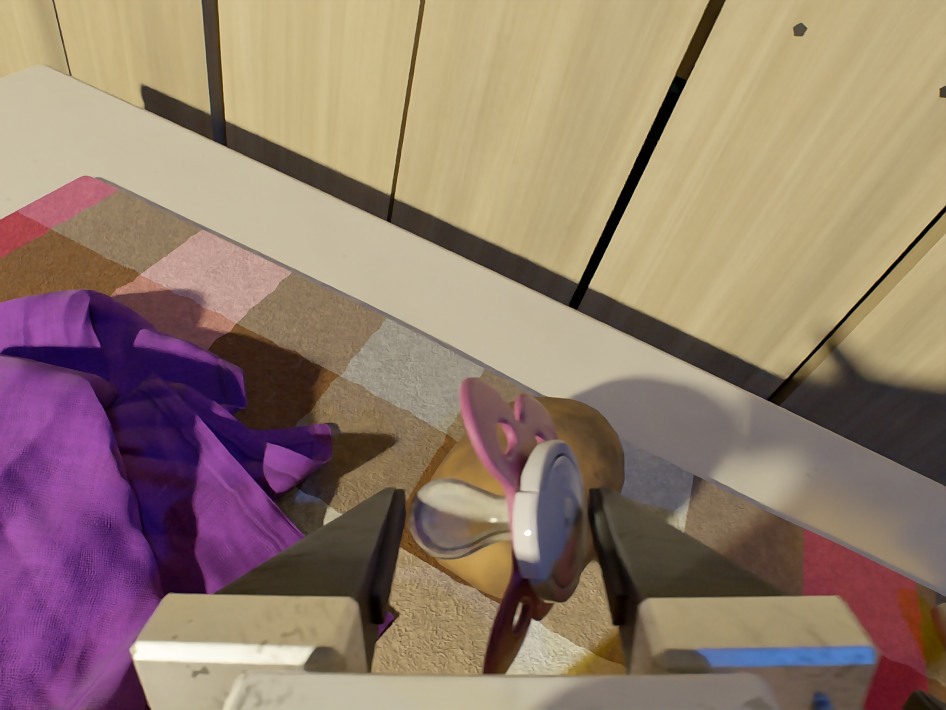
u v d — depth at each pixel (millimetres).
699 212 342
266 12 373
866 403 373
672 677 69
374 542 108
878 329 340
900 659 234
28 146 325
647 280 384
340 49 369
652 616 84
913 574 266
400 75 364
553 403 233
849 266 327
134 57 436
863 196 302
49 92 363
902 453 384
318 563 101
